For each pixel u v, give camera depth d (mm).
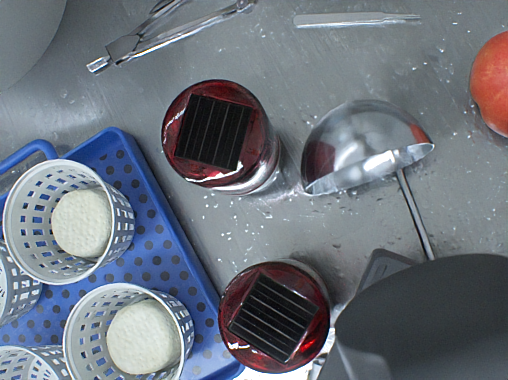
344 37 472
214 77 487
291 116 474
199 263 465
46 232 462
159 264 474
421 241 440
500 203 442
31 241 439
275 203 470
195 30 493
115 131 460
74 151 465
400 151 444
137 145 485
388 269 257
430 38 461
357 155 365
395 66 464
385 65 465
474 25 457
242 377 462
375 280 261
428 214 450
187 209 481
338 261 458
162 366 430
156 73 495
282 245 466
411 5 466
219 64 487
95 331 438
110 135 473
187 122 363
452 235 446
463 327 134
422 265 182
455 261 174
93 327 478
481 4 457
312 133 401
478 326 131
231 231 474
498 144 446
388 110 381
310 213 465
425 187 452
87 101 503
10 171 510
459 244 445
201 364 462
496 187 444
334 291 457
